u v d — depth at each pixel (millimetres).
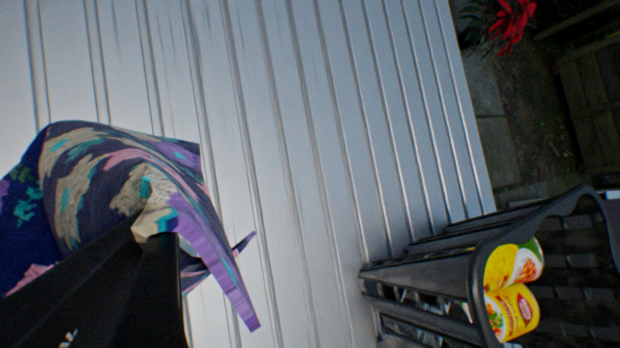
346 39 500
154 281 71
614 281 403
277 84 417
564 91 2661
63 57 308
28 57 295
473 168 590
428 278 317
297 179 407
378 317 433
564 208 352
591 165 2575
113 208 115
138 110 332
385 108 508
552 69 2719
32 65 300
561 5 2496
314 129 434
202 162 354
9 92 284
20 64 291
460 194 566
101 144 181
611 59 2404
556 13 2528
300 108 428
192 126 355
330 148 440
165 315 63
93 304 73
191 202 122
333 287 406
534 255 419
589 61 2509
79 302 68
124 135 239
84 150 179
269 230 378
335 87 463
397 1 563
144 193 99
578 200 409
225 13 409
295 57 453
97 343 77
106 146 174
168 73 353
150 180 96
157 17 357
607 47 2414
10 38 291
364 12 526
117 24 336
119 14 339
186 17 386
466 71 2114
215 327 332
